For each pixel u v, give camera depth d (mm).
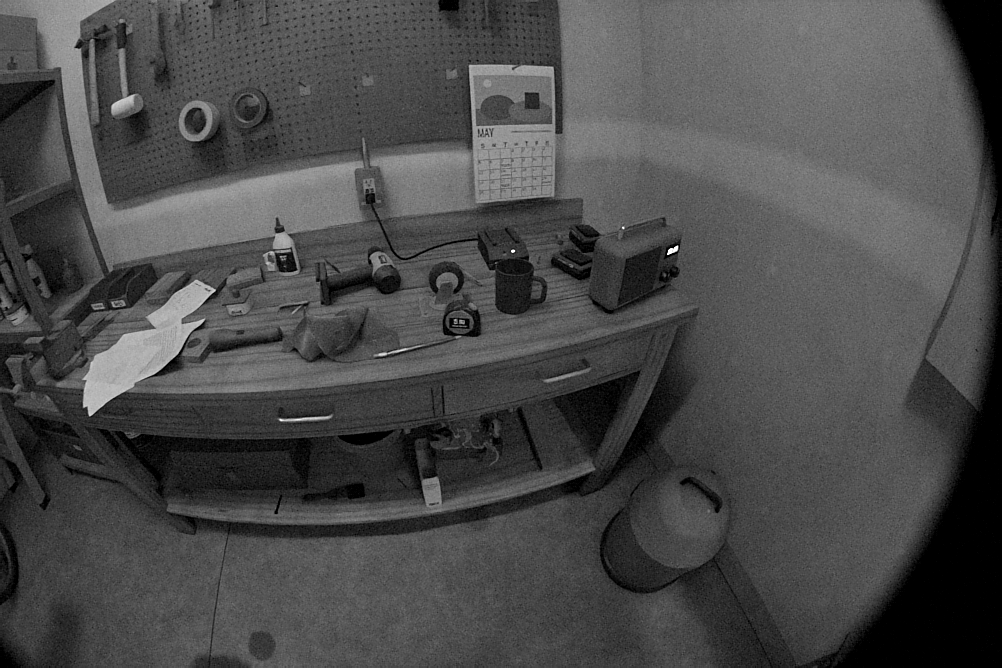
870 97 217
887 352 229
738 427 672
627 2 836
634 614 558
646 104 978
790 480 431
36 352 448
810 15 286
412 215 1060
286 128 876
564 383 684
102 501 875
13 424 870
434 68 867
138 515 882
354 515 883
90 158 784
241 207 971
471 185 1055
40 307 593
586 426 1112
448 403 651
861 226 308
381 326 642
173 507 811
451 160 1013
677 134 869
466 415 676
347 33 791
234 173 924
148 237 947
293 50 786
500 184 1007
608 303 635
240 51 757
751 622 315
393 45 824
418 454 976
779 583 307
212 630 542
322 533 981
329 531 991
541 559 836
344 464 1067
